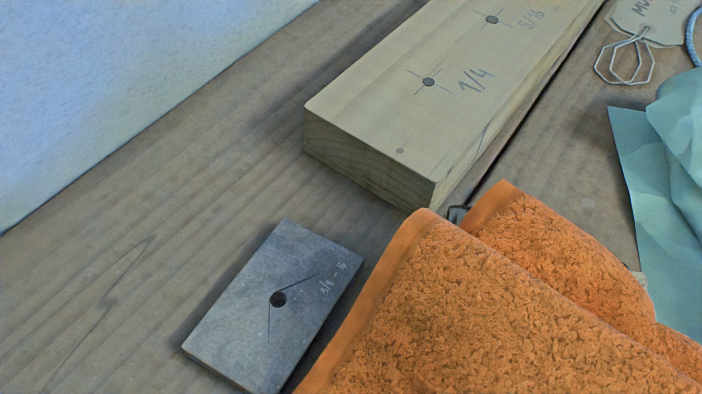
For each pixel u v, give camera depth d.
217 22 0.342
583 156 0.334
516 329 0.178
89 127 0.295
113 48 0.282
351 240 0.285
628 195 0.317
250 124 0.333
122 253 0.271
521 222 0.211
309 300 0.251
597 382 0.170
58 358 0.236
